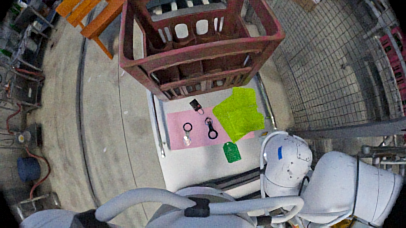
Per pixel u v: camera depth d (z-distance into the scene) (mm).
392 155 306
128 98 1311
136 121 1266
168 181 564
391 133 247
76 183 1149
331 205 119
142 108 1288
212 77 473
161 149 511
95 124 1273
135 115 1277
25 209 730
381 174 77
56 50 1524
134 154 1210
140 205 1114
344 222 357
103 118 1281
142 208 1108
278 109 1248
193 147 587
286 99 1263
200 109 616
